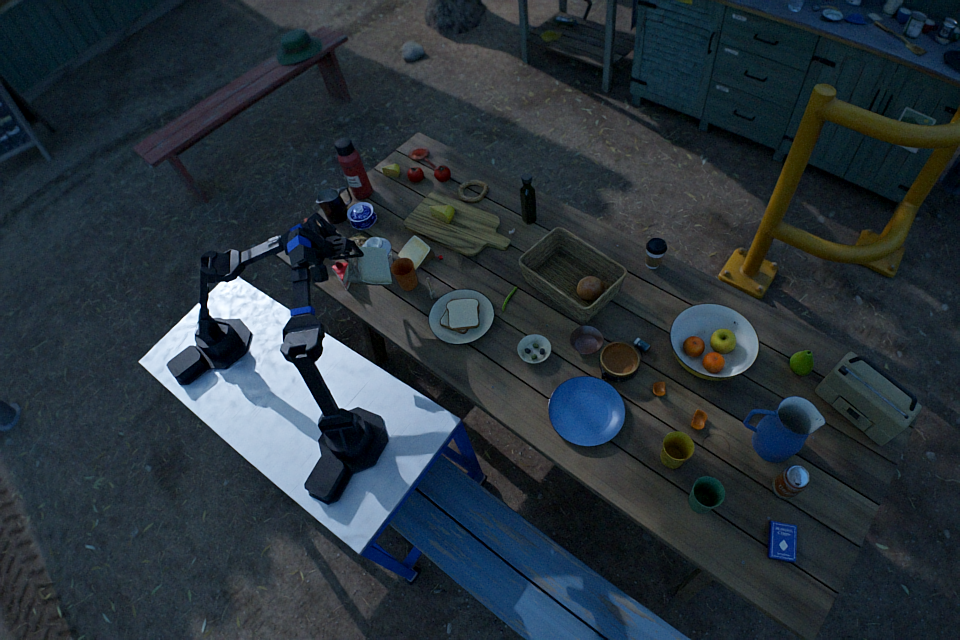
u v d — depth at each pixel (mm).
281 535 2194
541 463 2258
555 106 3549
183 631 2007
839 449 1426
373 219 2068
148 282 3063
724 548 1326
